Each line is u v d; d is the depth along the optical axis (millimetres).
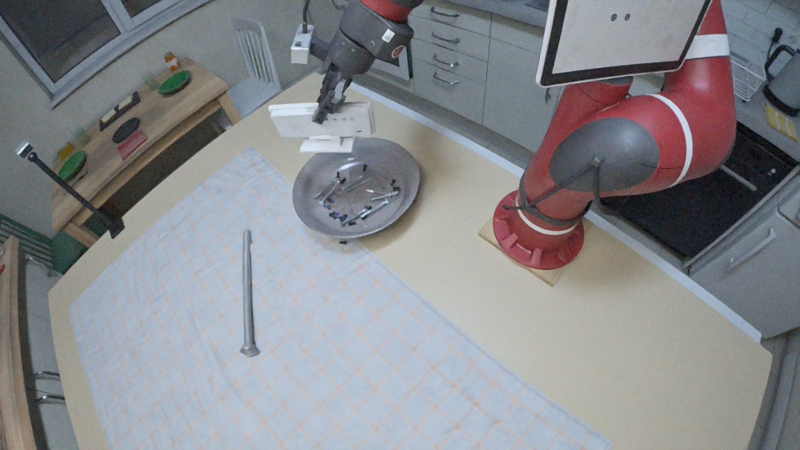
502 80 1504
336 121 554
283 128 574
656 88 965
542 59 286
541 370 525
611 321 553
